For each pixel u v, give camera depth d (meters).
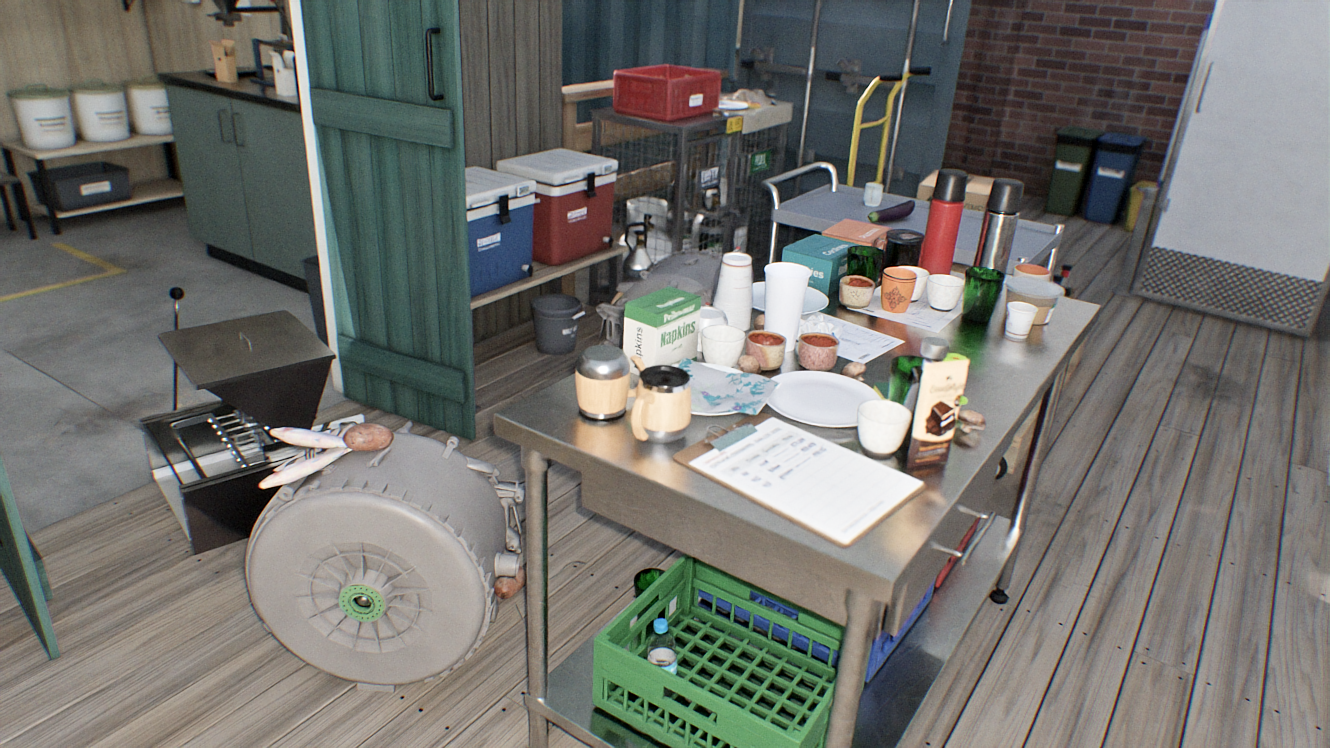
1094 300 4.756
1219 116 4.318
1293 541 2.817
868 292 1.999
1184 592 2.556
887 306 2.012
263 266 4.396
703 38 4.855
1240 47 4.186
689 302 1.650
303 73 2.895
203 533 2.465
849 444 1.466
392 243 2.923
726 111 4.022
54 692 2.017
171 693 2.032
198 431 2.806
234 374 2.416
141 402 3.229
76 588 2.329
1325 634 2.425
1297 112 4.123
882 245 2.286
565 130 3.916
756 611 1.876
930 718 2.083
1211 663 2.299
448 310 2.914
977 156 6.903
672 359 1.663
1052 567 2.631
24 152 4.711
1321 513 2.974
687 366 1.639
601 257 3.665
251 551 1.937
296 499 1.871
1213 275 4.535
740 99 4.323
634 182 4.505
